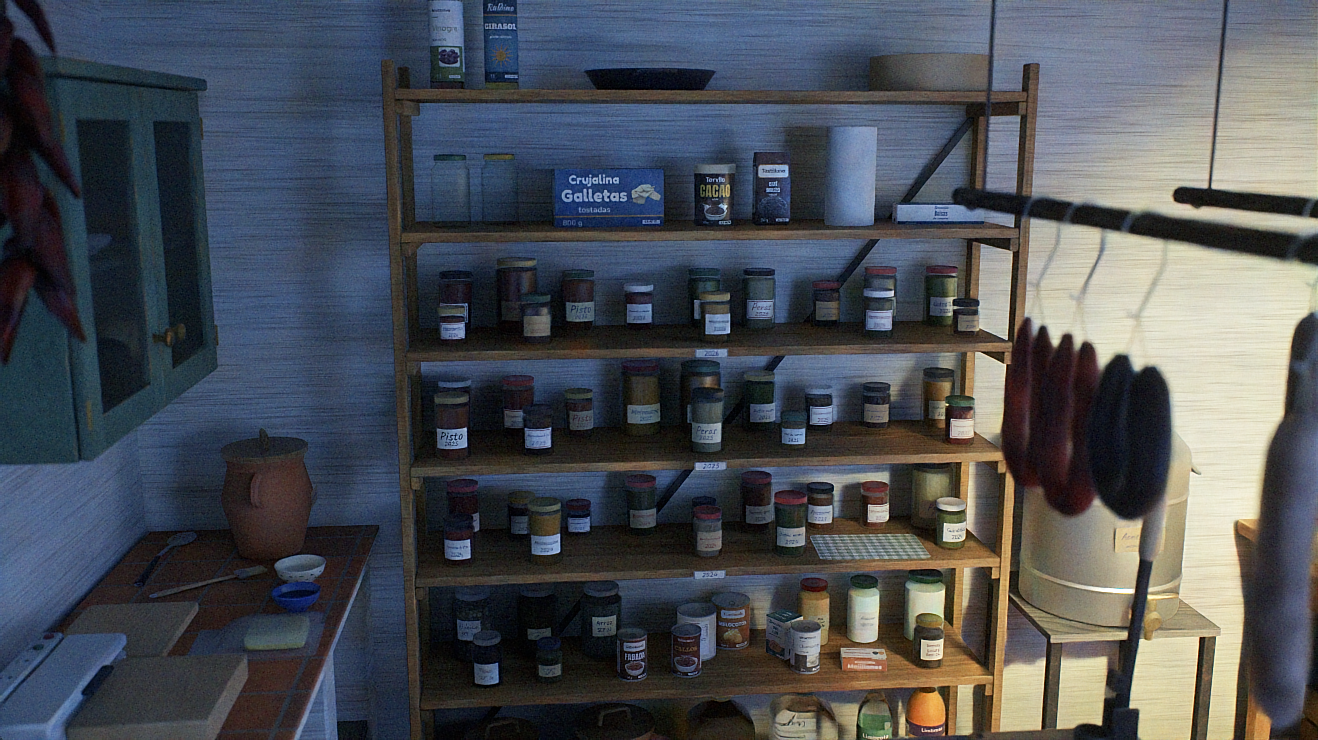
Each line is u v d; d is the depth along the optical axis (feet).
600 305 9.912
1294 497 3.215
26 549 7.627
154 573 8.901
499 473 8.889
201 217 7.838
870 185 9.109
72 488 8.385
